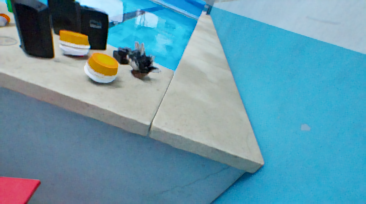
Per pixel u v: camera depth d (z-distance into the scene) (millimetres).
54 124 388
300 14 423
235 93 588
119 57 442
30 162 509
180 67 595
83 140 409
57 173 529
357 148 203
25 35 310
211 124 380
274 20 557
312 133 268
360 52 242
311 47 341
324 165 232
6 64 297
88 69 321
